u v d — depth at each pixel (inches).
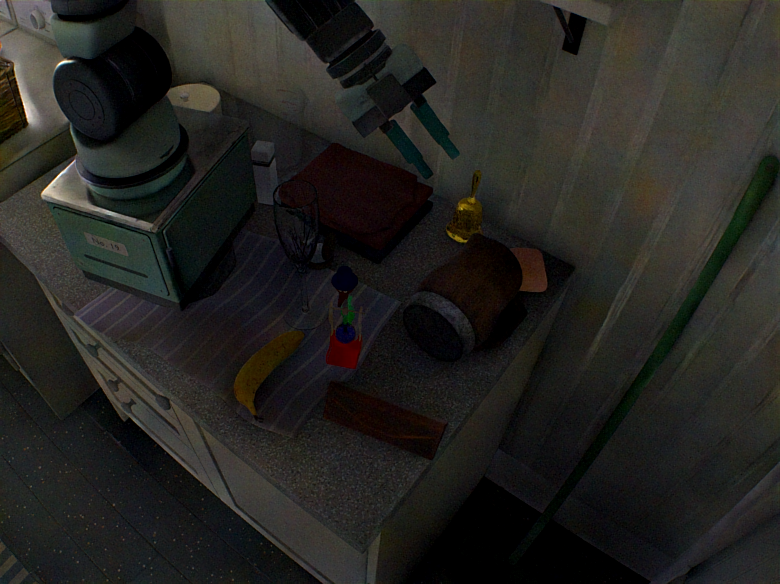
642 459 50.50
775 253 31.26
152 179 29.51
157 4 51.93
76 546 60.28
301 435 32.61
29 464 65.86
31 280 55.48
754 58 25.60
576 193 37.93
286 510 43.62
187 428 45.73
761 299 33.66
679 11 26.57
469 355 36.59
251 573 60.45
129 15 25.22
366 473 31.41
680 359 40.88
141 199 30.15
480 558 58.53
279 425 32.85
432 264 41.21
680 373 41.67
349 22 22.01
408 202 42.71
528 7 31.63
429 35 36.98
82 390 69.66
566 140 35.87
